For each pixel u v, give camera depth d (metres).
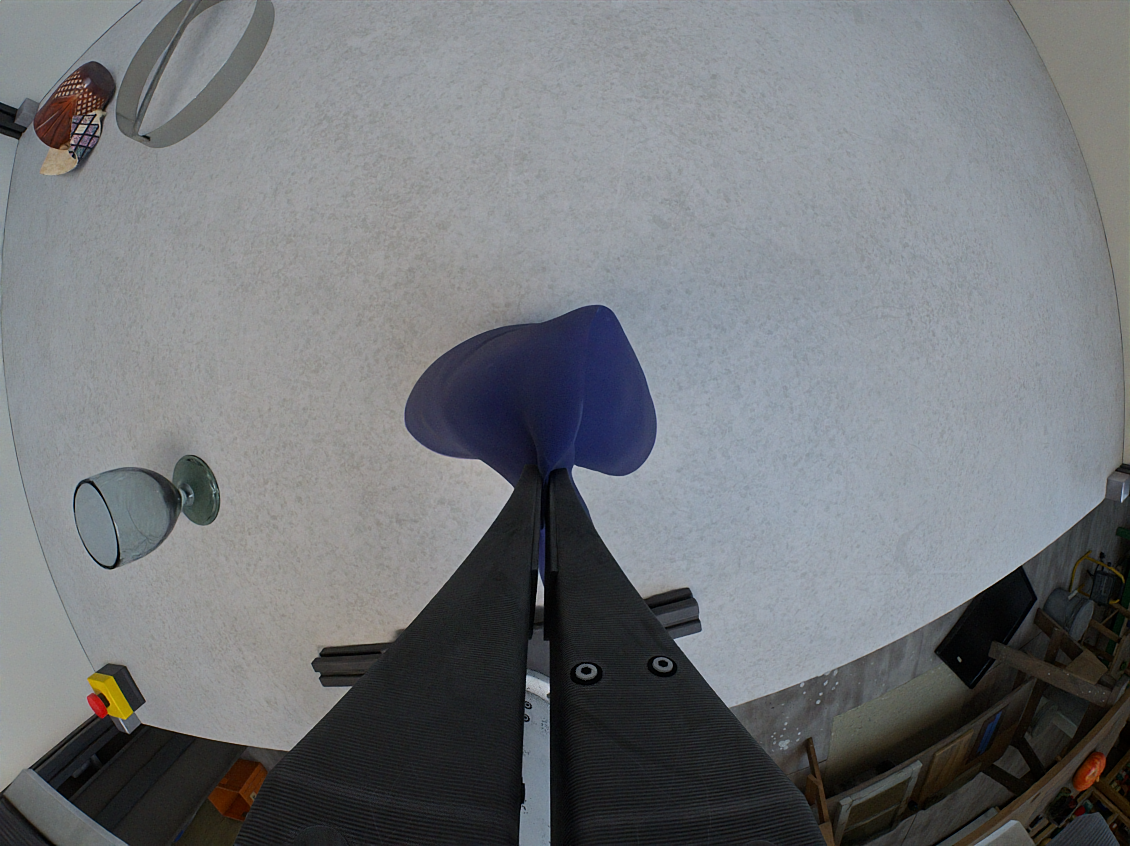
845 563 0.351
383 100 0.301
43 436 0.343
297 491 0.345
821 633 0.360
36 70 0.206
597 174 0.311
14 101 0.214
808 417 0.334
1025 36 0.251
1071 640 0.941
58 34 0.187
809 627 0.359
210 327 0.326
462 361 0.160
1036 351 0.321
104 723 0.349
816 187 0.308
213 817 1.165
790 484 0.341
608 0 0.286
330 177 0.310
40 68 0.210
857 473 0.340
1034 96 0.271
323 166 0.309
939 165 0.299
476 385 0.130
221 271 0.320
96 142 0.289
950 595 0.358
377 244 0.319
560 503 0.092
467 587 0.058
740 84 0.297
